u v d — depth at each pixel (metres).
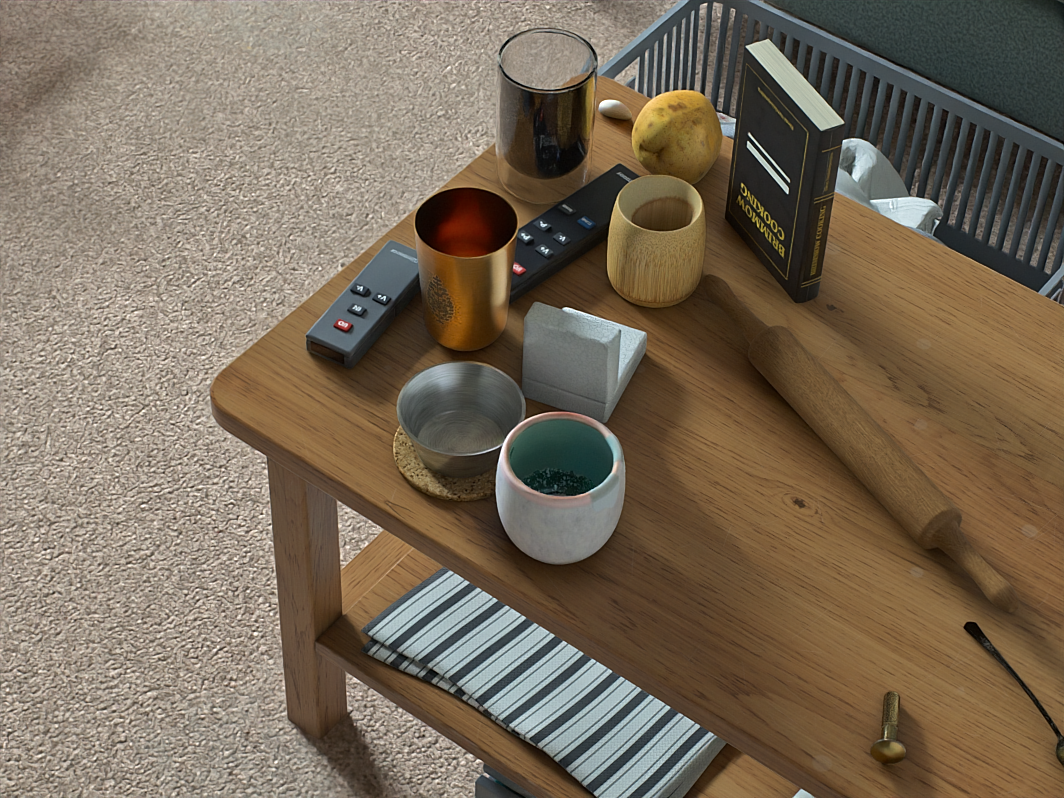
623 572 1.714
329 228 2.560
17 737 2.108
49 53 2.745
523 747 1.939
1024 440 1.810
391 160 2.636
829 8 2.548
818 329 1.885
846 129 2.505
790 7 2.582
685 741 1.939
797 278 1.886
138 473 2.319
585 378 1.782
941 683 1.655
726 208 1.960
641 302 1.890
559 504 1.645
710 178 2.002
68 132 2.654
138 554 2.251
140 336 2.444
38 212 2.565
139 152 2.634
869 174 2.378
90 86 2.708
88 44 2.758
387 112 2.691
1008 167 2.656
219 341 2.442
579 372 1.780
